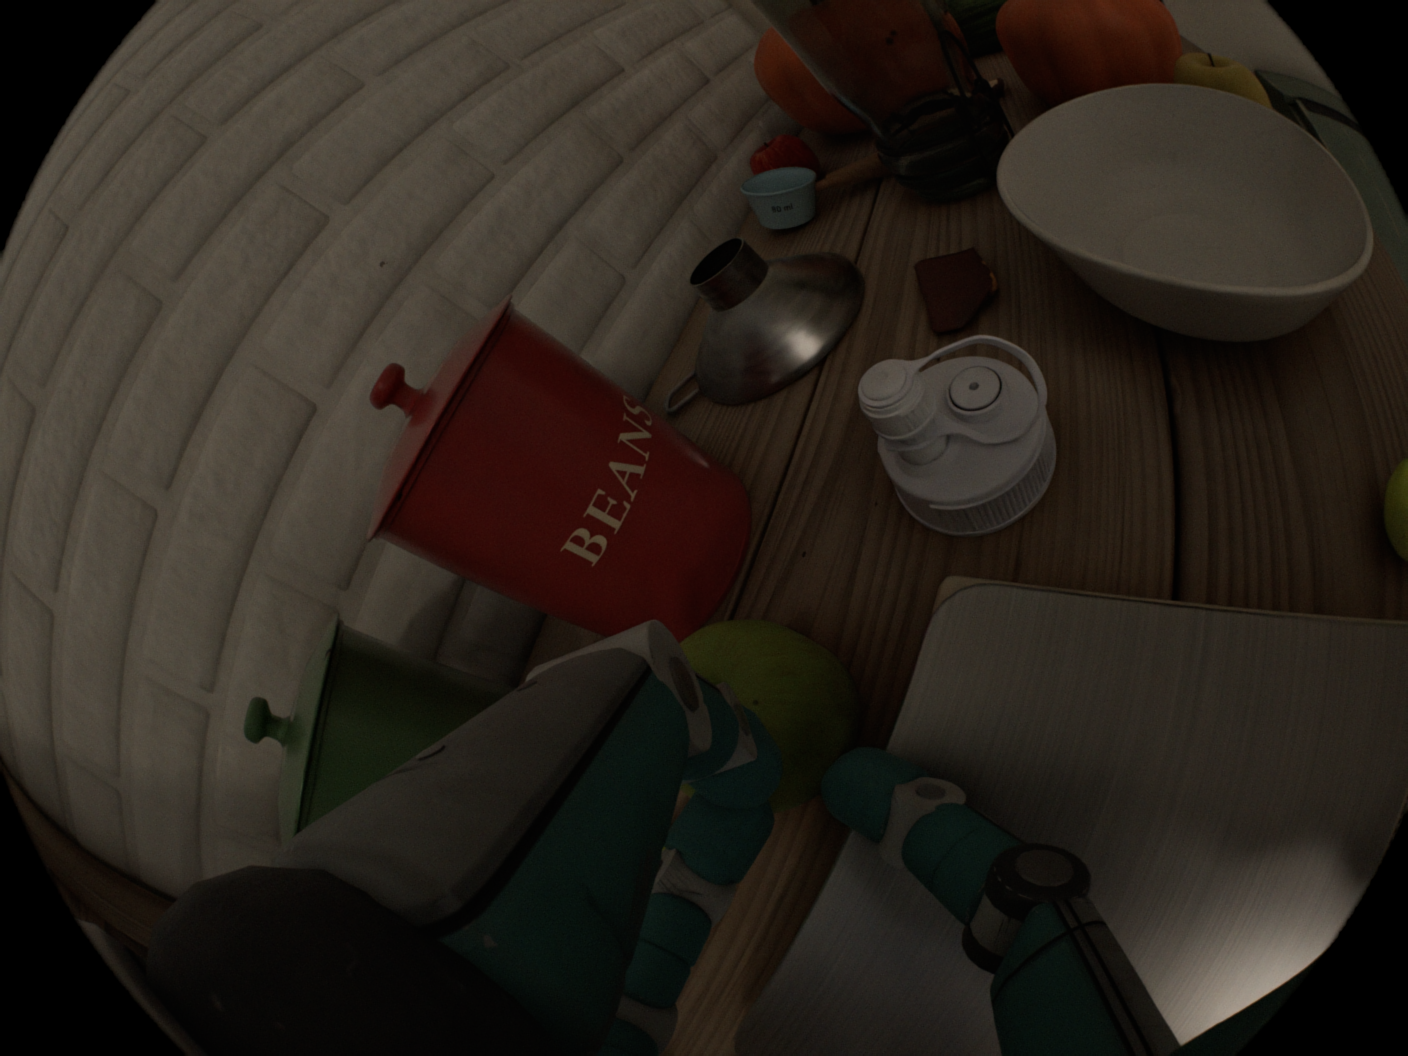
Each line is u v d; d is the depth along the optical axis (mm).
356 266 228
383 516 137
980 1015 55
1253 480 81
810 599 192
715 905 73
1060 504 134
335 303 223
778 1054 75
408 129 226
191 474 168
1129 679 78
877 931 87
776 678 123
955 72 153
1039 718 91
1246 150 62
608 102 335
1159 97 87
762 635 135
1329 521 54
